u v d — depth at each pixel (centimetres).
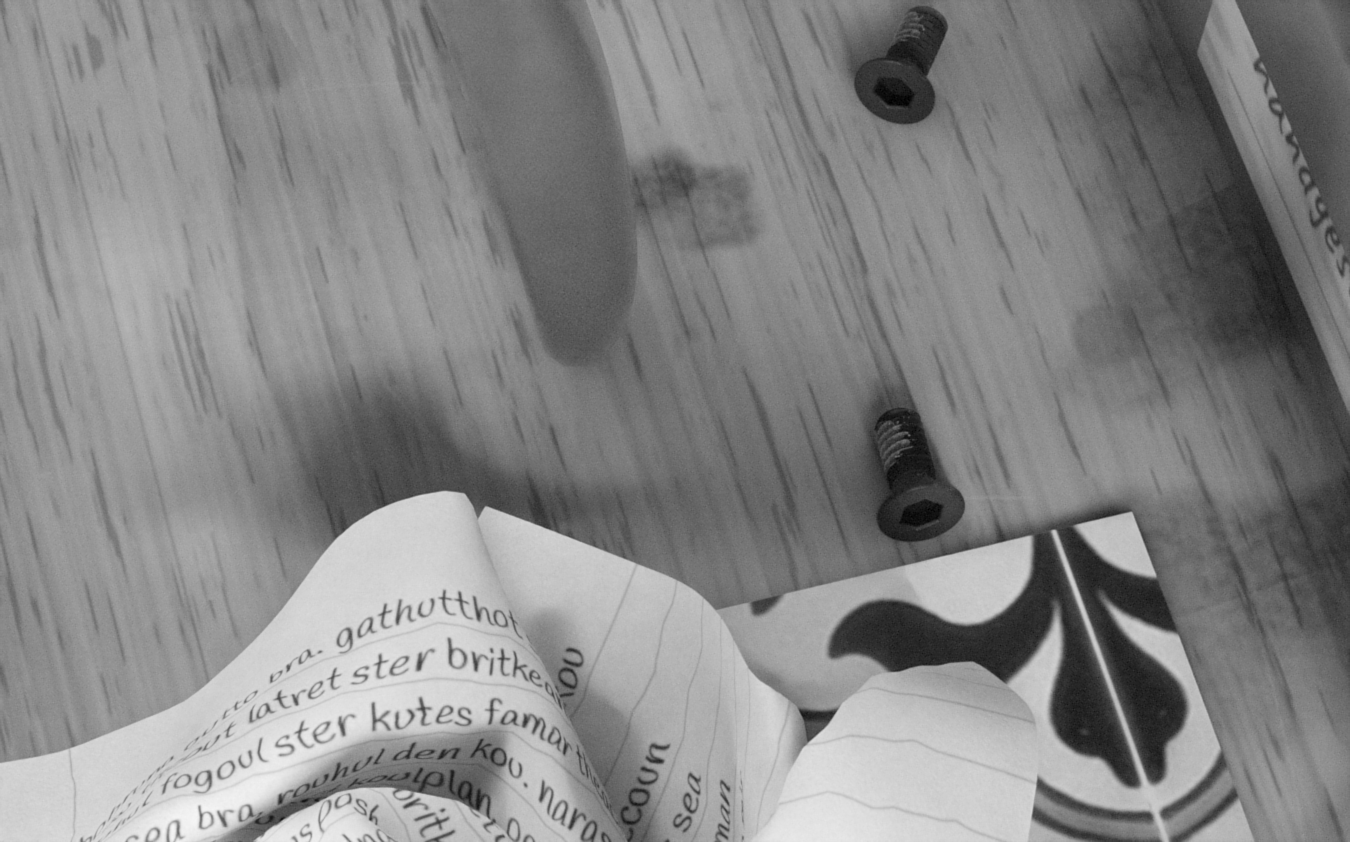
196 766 43.8
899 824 41.1
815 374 50.2
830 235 51.1
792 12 52.8
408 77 52.2
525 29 42.5
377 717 43.4
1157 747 47.6
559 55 43.1
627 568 47.3
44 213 51.3
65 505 49.3
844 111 52.0
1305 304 49.7
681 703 46.3
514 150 44.5
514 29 42.4
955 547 49.1
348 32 52.6
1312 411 50.0
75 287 50.7
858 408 50.0
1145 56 52.5
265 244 51.0
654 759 46.5
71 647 48.4
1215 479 49.5
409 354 50.3
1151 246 51.1
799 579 48.8
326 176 51.5
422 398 50.0
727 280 50.8
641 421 49.9
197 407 49.9
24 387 50.1
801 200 51.4
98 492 49.4
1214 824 47.1
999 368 50.2
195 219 51.2
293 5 52.8
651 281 50.8
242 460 49.6
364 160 51.6
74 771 47.2
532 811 44.1
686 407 50.0
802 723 43.4
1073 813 47.2
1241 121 50.5
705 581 48.8
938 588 48.6
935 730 41.9
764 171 51.6
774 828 40.7
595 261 47.0
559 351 48.9
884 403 50.0
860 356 50.3
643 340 50.4
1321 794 47.5
